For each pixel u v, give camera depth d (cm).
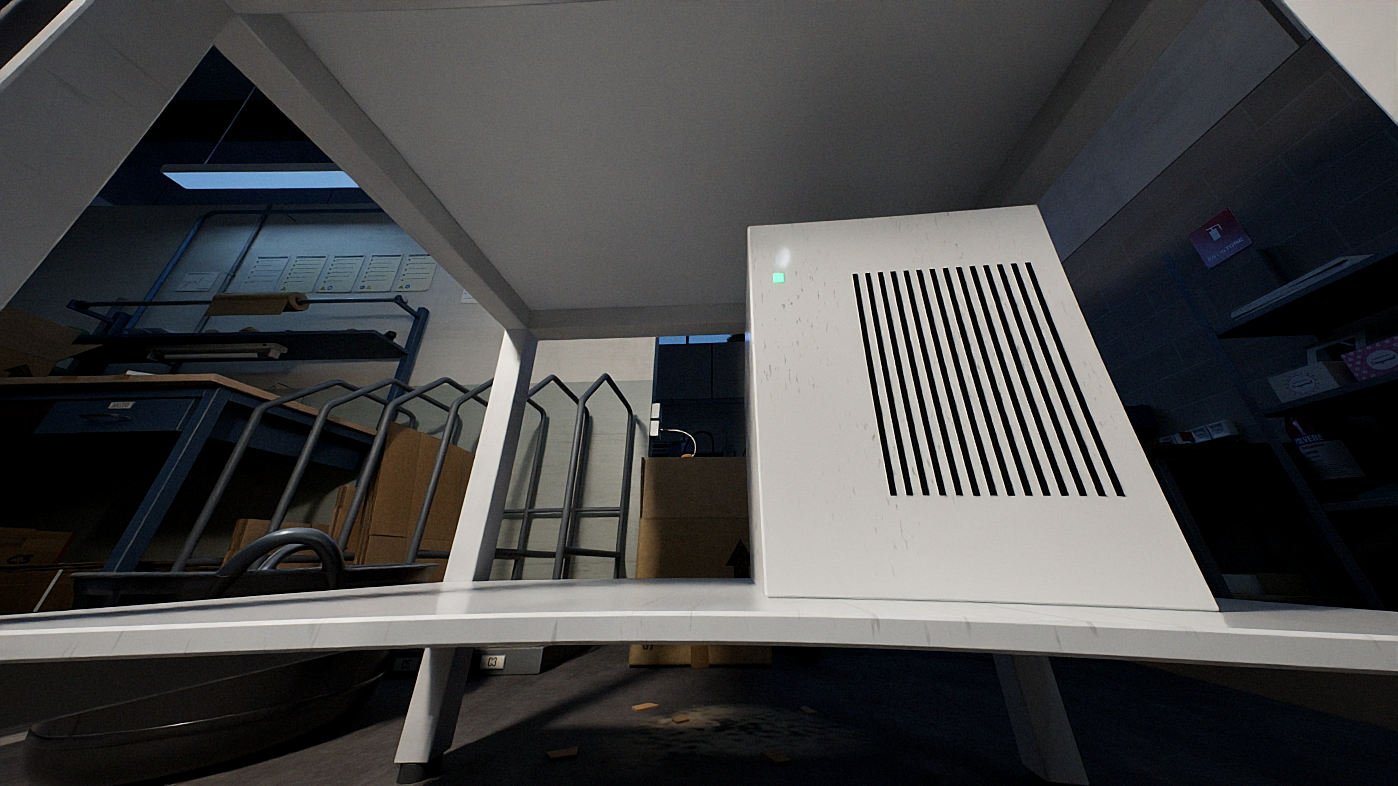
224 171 249.4
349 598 31.2
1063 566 23.7
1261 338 221.9
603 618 17.0
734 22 40.7
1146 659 15.6
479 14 40.4
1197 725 79.3
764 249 34.2
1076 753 52.0
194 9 34.8
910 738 67.3
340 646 17.4
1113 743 69.1
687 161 53.6
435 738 56.9
